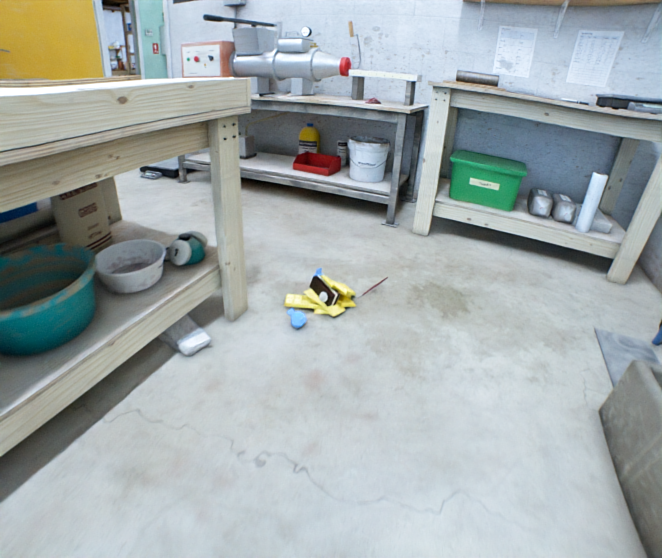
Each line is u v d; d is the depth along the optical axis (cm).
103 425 81.0
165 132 80.3
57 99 49.7
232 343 112.8
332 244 178.3
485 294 143.8
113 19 1079.4
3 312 62.2
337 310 128.8
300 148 244.1
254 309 129.3
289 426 86.6
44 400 65.3
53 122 50.2
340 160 229.4
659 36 151.4
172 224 191.9
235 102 90.3
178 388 94.7
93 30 303.4
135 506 64.8
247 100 94.5
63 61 287.8
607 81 167.3
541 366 106.3
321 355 110.2
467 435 84.5
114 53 1123.7
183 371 100.5
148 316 89.7
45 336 70.9
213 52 211.1
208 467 74.7
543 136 194.5
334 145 257.8
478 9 180.3
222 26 252.4
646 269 165.3
